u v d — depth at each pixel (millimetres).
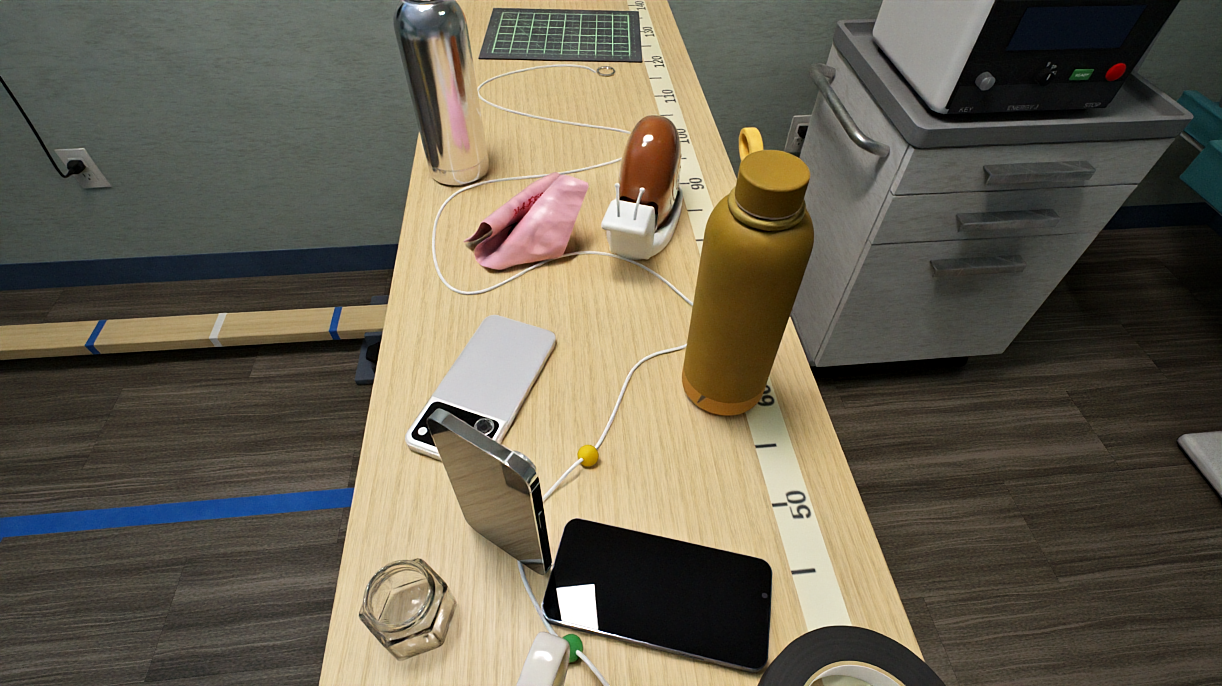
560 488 463
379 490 458
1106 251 2064
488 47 917
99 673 1185
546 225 598
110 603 1268
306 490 1439
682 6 1418
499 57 897
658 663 387
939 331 1480
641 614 397
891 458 1533
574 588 407
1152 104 1142
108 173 1580
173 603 1271
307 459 1491
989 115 1114
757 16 1453
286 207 1715
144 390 1608
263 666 1200
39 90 1406
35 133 1398
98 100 1437
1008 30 966
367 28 1381
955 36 1004
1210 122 1568
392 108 1529
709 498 460
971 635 1269
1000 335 1520
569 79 865
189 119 1495
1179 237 2121
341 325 1632
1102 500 1473
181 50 1374
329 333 1624
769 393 523
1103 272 1996
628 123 795
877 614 410
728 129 1677
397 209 1760
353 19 1363
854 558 434
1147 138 1098
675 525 446
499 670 382
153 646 1218
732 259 379
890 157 1138
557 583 409
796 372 539
